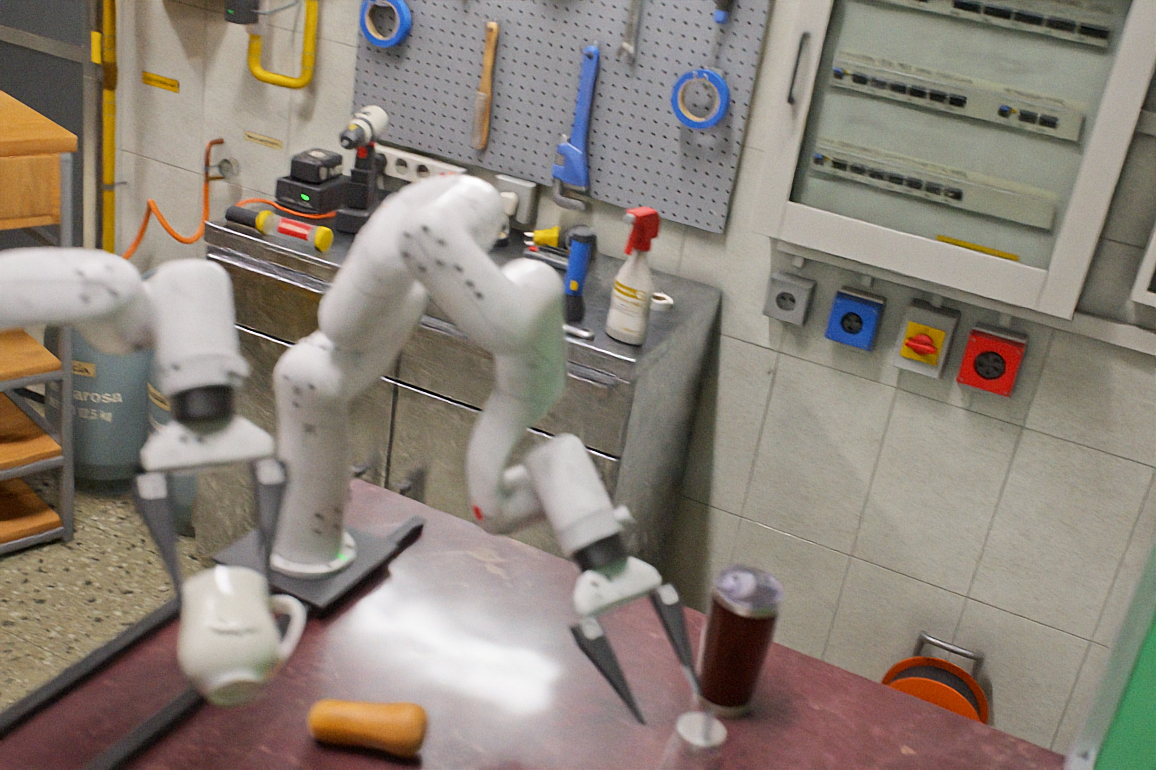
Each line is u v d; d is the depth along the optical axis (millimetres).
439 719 1487
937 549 2608
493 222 1455
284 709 1461
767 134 2487
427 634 1631
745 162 2522
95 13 3039
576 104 2570
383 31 2735
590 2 2523
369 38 2709
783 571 2771
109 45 3004
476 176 2783
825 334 2491
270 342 2529
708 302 2544
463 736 1467
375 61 2766
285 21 2862
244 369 1240
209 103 3019
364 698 1500
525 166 2695
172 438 1221
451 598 1712
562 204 2641
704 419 2736
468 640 1633
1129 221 2265
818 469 2662
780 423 2666
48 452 2852
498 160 2717
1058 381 2403
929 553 2618
